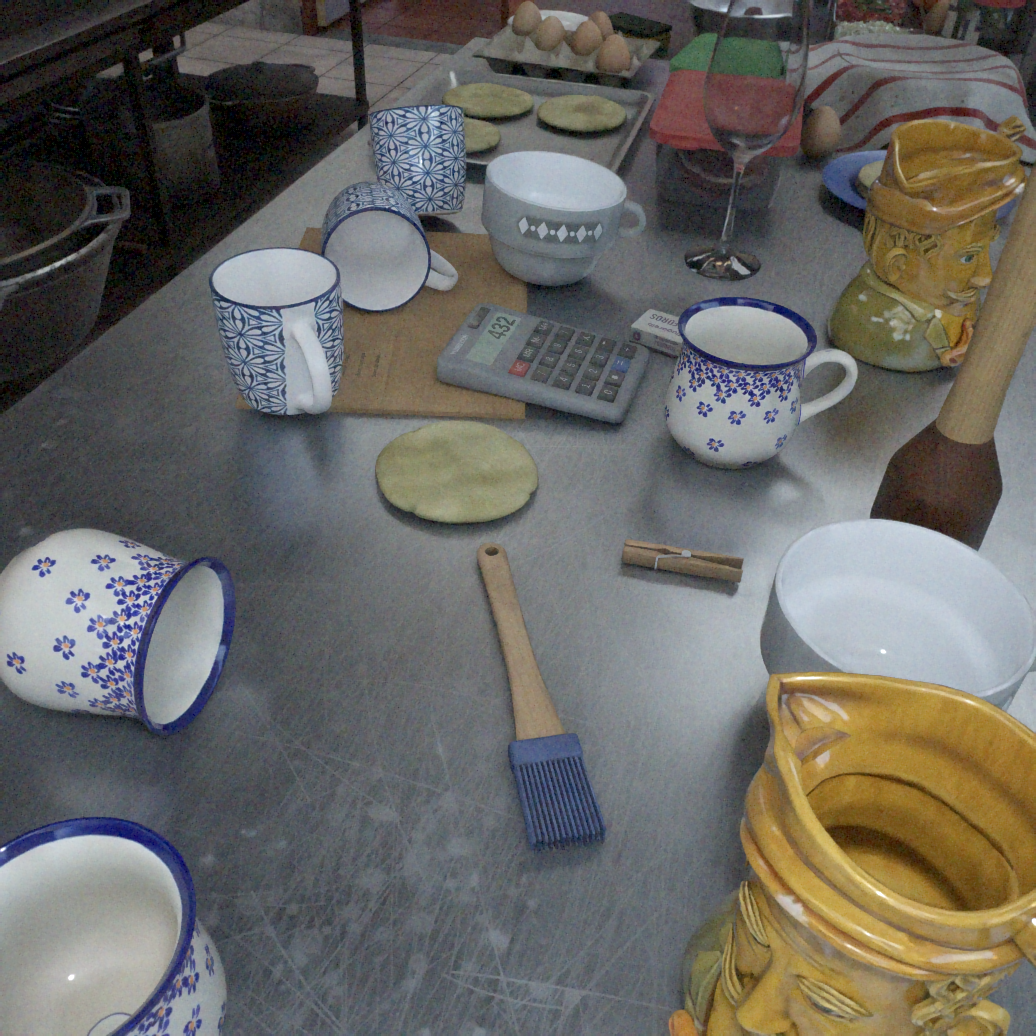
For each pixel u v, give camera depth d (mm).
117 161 2716
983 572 506
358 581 601
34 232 2316
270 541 625
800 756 348
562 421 732
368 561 614
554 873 460
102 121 2654
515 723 515
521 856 466
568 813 472
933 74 1141
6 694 529
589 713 530
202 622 536
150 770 496
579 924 442
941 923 278
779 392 649
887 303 785
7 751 502
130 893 401
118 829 372
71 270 1985
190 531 630
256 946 431
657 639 572
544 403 734
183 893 354
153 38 2385
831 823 385
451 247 933
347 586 597
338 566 610
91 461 681
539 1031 407
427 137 904
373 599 589
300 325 663
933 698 341
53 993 405
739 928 359
